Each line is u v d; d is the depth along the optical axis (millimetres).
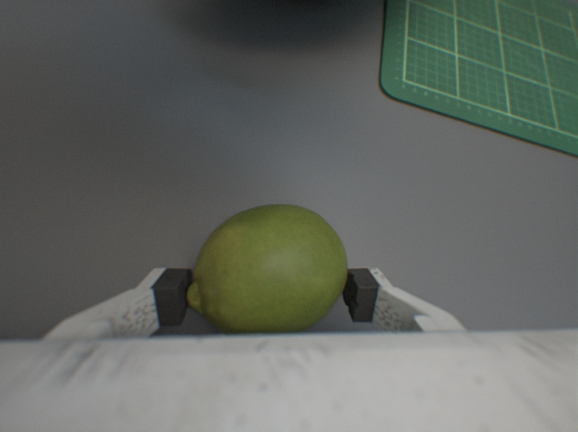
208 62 164
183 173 139
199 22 172
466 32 223
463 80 203
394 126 179
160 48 160
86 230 122
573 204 191
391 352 54
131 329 82
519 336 61
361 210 154
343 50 191
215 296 80
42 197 122
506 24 239
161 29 164
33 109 133
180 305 94
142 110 145
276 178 149
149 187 133
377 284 95
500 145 194
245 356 51
